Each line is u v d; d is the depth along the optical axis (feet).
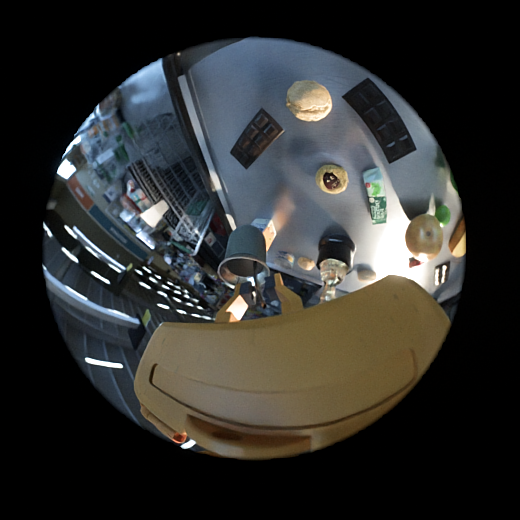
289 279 5.382
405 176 0.266
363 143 0.319
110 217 14.849
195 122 0.579
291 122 0.426
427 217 0.223
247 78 0.255
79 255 9.017
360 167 0.424
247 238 0.627
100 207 12.125
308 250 1.256
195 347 0.170
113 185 12.401
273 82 0.253
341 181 0.523
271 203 1.008
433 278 0.355
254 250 0.577
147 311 4.472
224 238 7.363
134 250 21.745
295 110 0.336
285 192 0.847
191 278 9.200
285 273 1.867
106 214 13.821
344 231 0.815
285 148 0.574
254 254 0.558
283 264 1.556
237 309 0.299
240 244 0.593
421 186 0.212
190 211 3.140
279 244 1.457
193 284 8.615
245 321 0.201
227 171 0.927
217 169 0.952
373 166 0.370
